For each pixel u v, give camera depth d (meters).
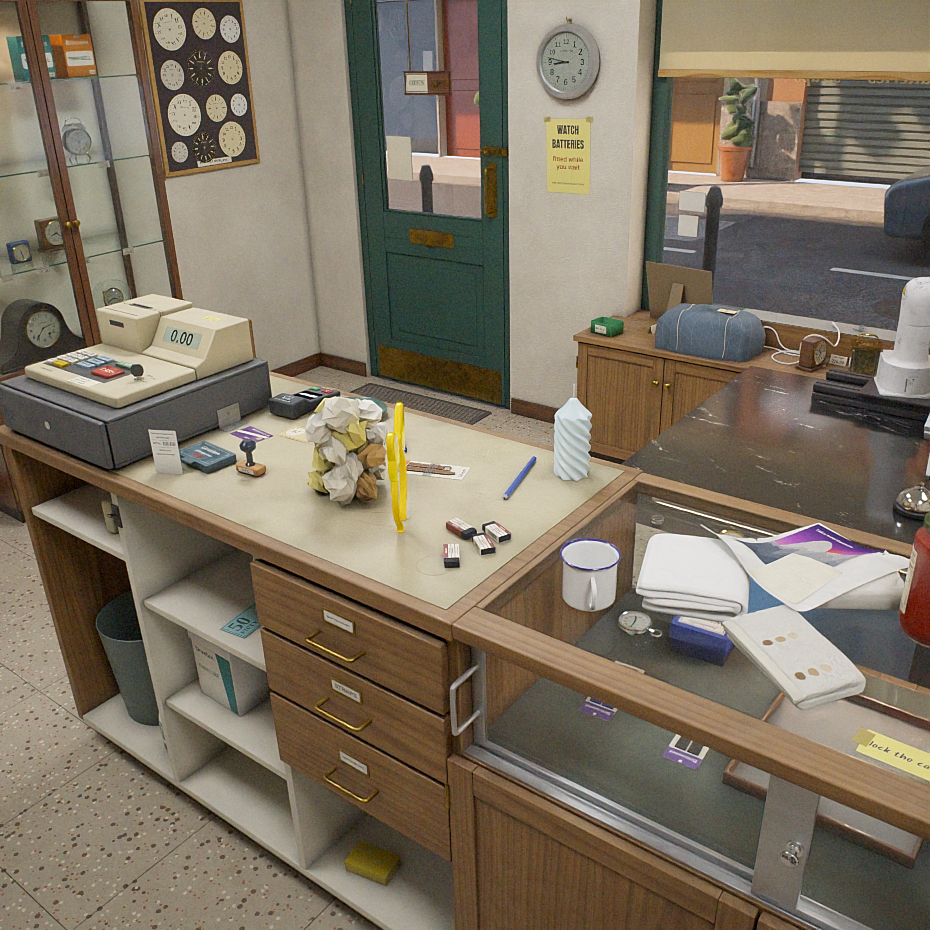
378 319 4.804
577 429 1.676
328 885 1.878
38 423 1.907
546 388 4.276
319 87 4.446
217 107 4.188
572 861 1.342
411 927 1.782
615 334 3.642
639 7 3.372
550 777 1.367
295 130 4.614
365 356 4.933
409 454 1.848
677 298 3.679
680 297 3.669
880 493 1.862
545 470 1.764
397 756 1.511
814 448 2.068
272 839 1.990
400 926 1.785
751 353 3.355
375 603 1.407
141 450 1.840
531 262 4.073
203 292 4.398
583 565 1.383
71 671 2.315
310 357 5.078
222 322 2.003
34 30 3.090
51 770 2.332
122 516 1.843
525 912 1.462
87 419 1.775
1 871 2.043
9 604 3.038
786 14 3.188
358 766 1.594
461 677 1.345
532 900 1.438
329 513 1.629
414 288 4.580
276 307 4.798
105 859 2.070
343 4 4.202
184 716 2.020
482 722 1.416
